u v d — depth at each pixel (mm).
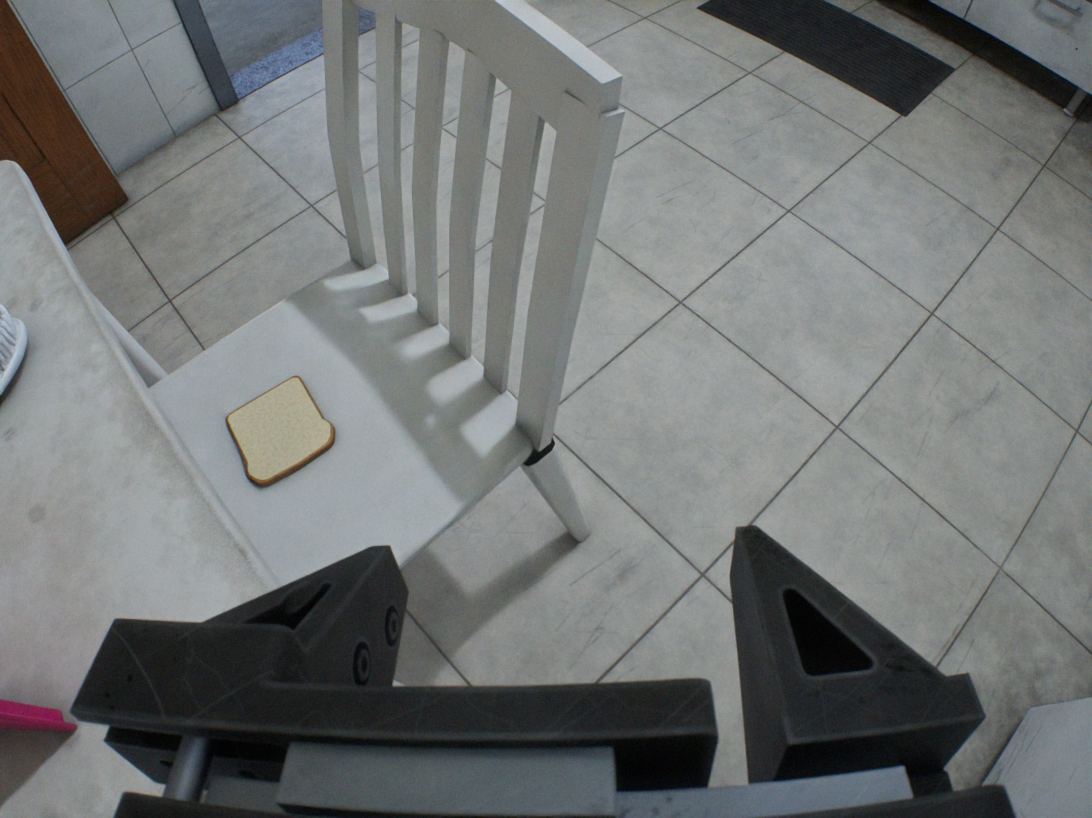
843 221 1450
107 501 402
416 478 698
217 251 1459
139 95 1523
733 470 1163
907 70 1751
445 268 1405
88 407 438
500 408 735
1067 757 706
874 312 1323
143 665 83
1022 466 1142
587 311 1339
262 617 105
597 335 1310
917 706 89
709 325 1315
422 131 591
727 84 1708
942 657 984
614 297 1354
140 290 1414
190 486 407
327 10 577
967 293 1345
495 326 668
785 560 116
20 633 358
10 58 1110
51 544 388
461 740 72
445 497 686
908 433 1185
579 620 1045
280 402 734
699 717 70
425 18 506
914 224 1446
